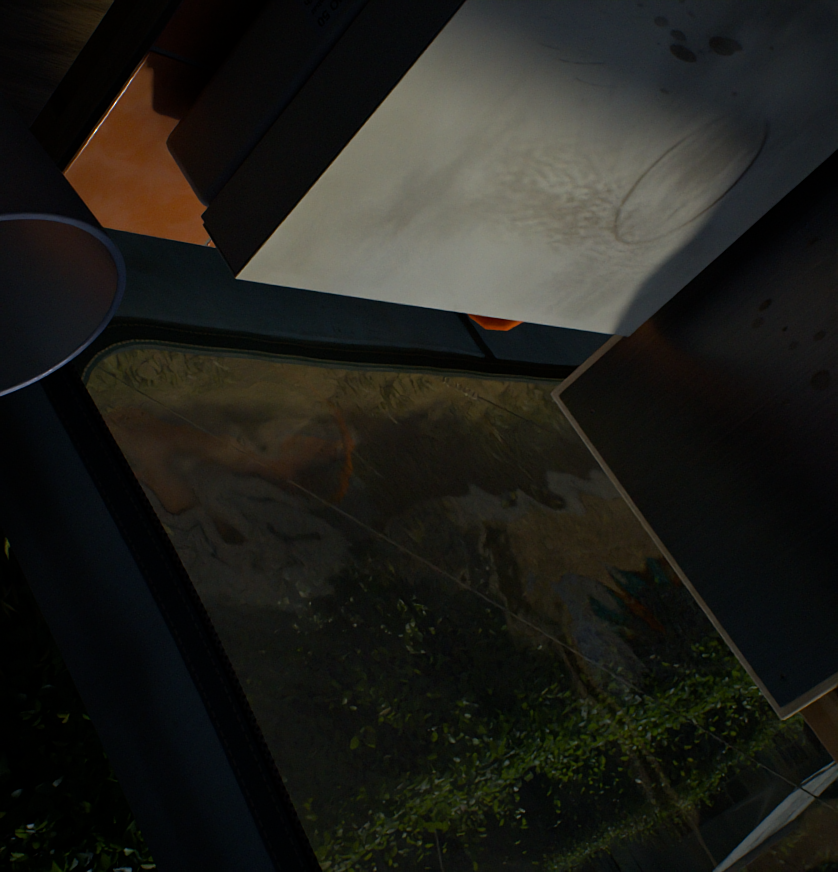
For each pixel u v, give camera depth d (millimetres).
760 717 15239
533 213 875
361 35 687
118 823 3278
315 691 4427
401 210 779
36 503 726
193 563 4609
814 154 1055
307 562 5146
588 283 1027
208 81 784
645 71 799
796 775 17923
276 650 4465
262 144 731
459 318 1462
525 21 688
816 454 1119
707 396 1179
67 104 805
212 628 650
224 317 1098
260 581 4649
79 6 496
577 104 787
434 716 4875
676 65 813
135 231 867
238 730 628
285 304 1197
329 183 714
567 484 6268
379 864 5378
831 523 1111
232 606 4214
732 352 1165
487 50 691
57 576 715
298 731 3910
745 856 20494
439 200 793
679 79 830
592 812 16790
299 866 597
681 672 6190
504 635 5227
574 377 1263
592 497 6691
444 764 4461
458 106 719
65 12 495
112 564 690
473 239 860
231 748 630
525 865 17156
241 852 624
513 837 17292
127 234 1064
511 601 5376
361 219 763
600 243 975
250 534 4612
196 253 1134
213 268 1141
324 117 703
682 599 7178
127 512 683
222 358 3525
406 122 705
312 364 1160
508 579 5387
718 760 15780
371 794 4055
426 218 803
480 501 5684
